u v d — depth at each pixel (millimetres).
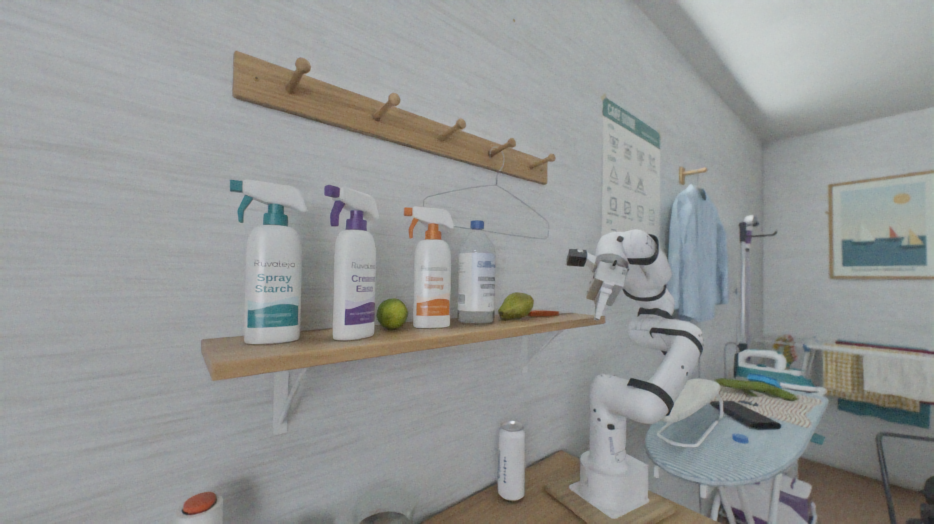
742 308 2032
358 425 686
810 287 2689
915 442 2295
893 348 2193
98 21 463
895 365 2021
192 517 449
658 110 1593
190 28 524
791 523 1755
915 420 2206
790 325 2770
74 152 449
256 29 579
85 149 455
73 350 447
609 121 1309
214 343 497
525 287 1004
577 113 1177
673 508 796
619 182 1354
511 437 831
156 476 497
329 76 654
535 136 1036
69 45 446
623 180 1375
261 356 424
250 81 557
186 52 521
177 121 514
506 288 954
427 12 794
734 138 2381
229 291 553
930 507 1543
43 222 432
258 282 493
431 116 800
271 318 498
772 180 2874
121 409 475
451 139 814
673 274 1518
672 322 846
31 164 426
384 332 613
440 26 817
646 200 1505
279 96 584
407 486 755
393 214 737
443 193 767
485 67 908
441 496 812
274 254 501
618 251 812
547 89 1074
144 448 489
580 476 848
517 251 983
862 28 1575
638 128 1459
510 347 963
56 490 437
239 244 562
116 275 472
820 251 2652
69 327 445
